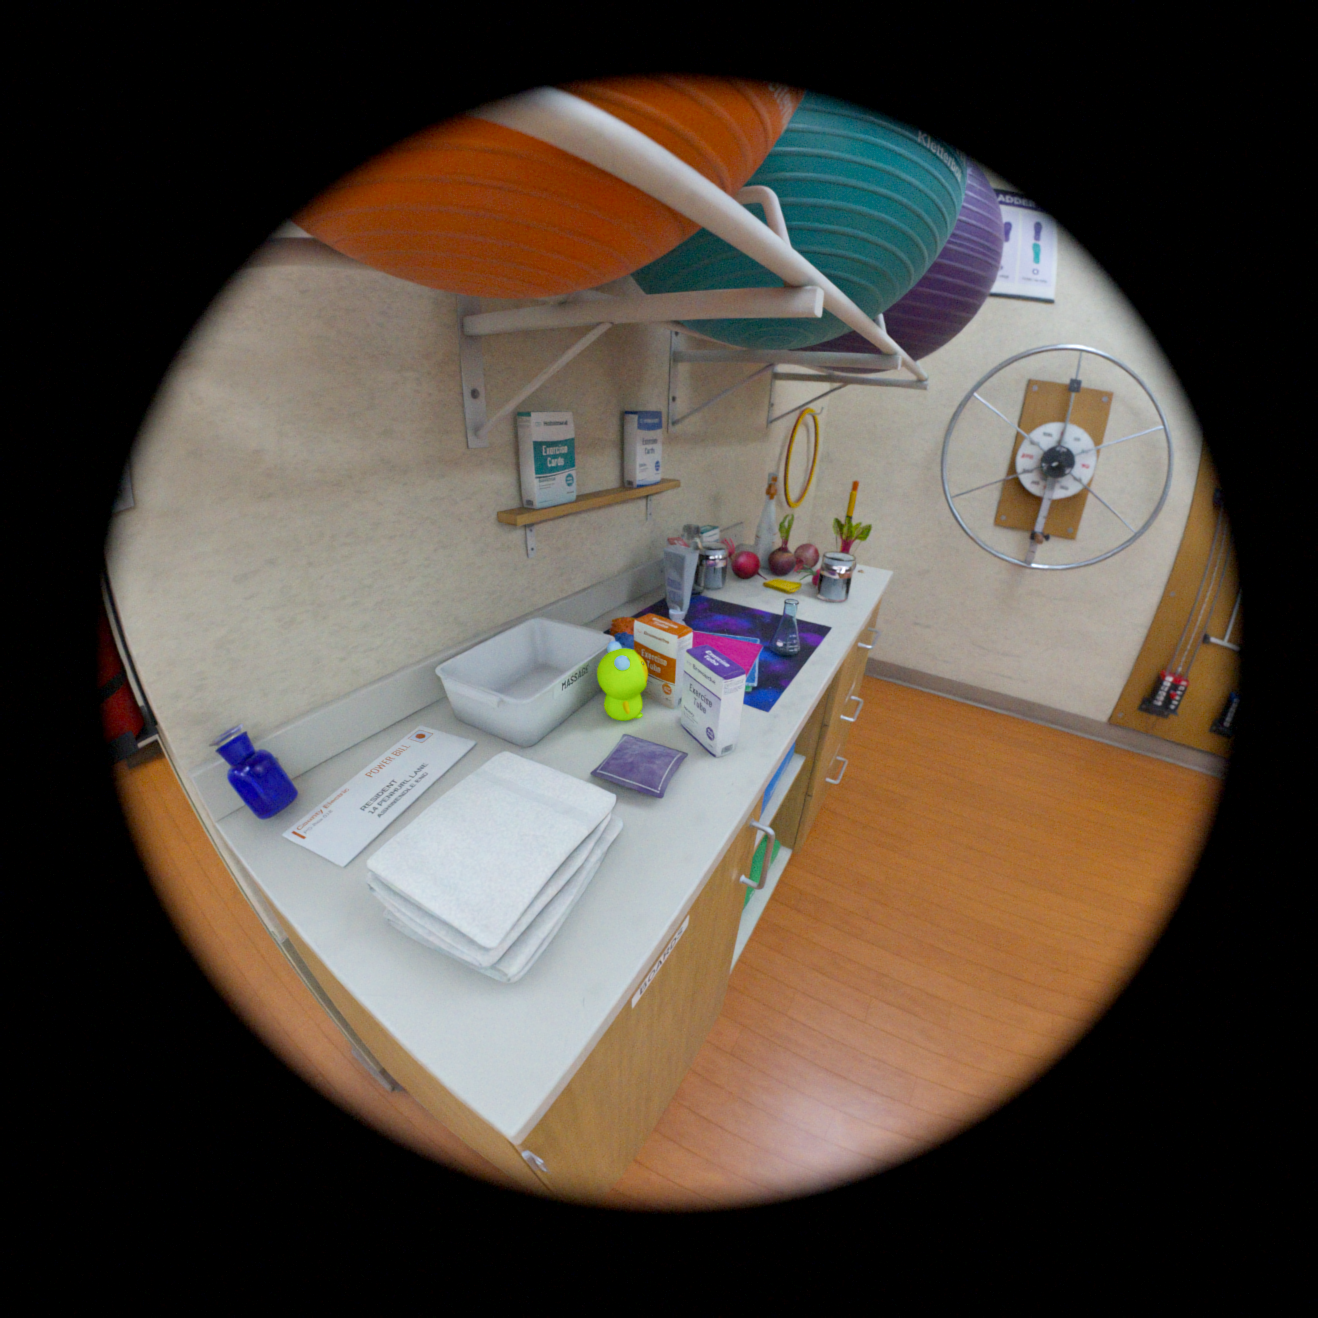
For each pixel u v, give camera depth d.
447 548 0.757
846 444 2.322
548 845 0.463
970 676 2.412
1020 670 2.274
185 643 0.478
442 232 0.256
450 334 0.656
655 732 0.743
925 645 2.477
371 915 0.450
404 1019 0.366
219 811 0.528
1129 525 1.752
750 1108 0.939
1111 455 1.778
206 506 0.465
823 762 1.348
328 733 0.640
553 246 0.283
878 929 1.343
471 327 0.657
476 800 0.510
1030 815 1.743
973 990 1.164
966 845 1.621
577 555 1.031
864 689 2.546
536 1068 0.344
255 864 0.484
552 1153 0.414
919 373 1.263
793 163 0.453
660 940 0.455
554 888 0.445
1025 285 1.705
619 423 1.034
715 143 0.248
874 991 1.179
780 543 2.209
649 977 0.508
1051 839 1.632
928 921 1.361
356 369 0.563
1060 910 1.366
